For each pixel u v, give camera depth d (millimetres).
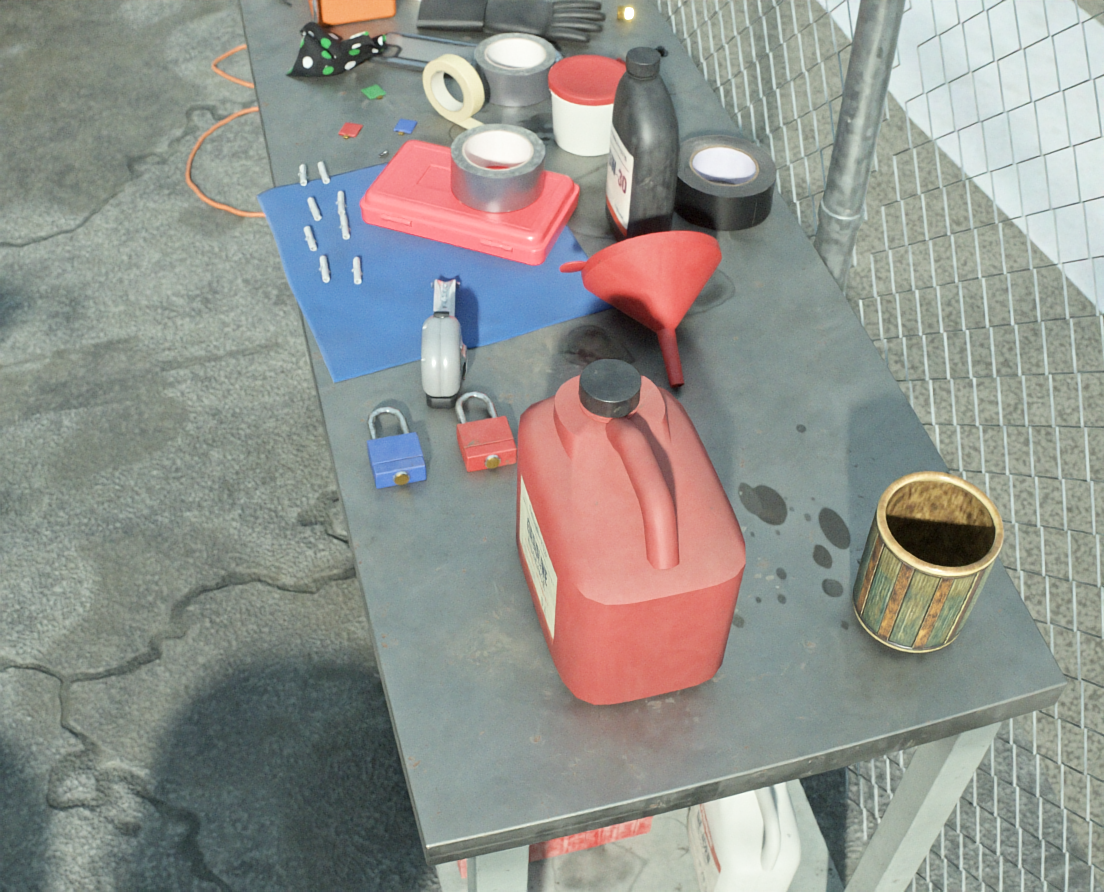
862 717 1174
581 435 1123
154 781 2097
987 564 1125
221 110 3327
